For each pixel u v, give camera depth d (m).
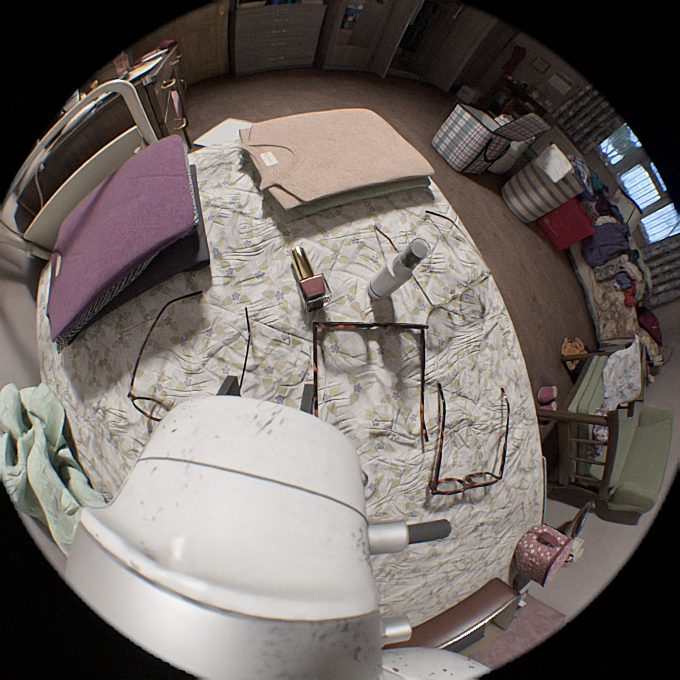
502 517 0.286
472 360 0.302
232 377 0.091
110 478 0.183
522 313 1.054
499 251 1.078
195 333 0.241
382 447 0.264
